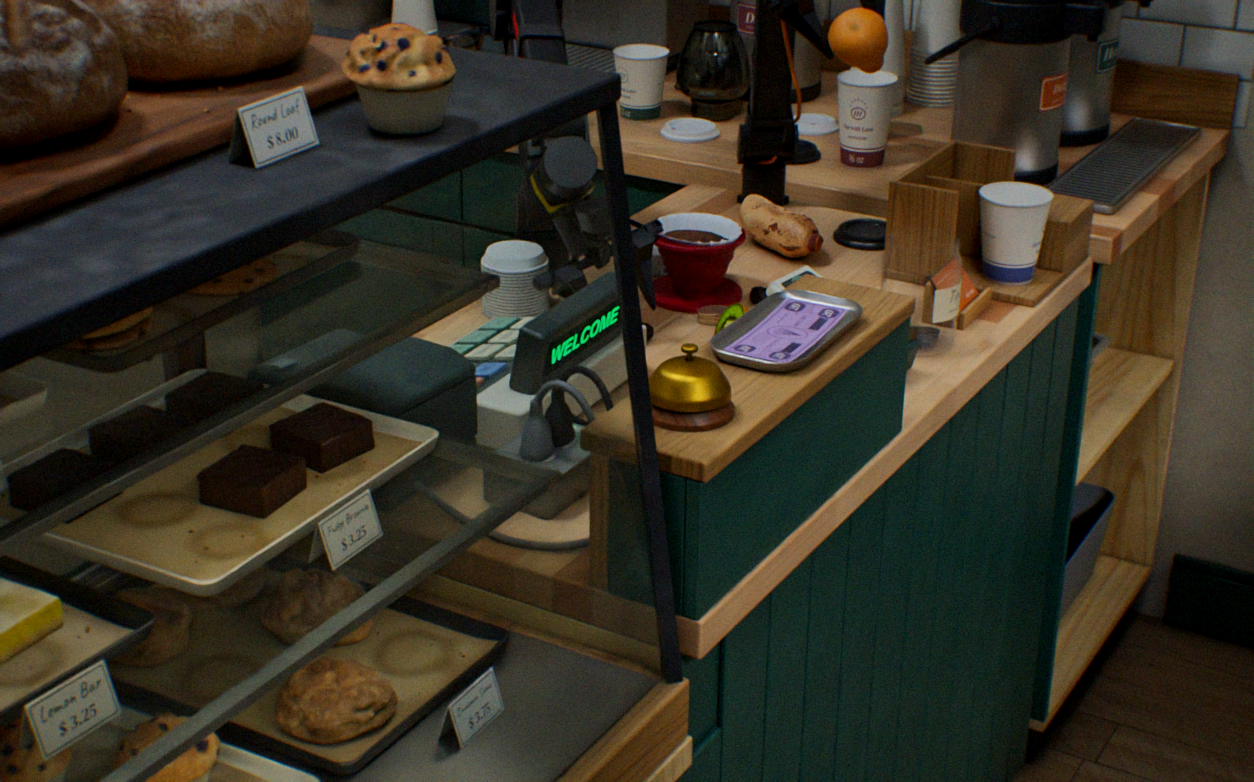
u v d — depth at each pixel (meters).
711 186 2.722
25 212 1.120
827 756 2.015
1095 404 2.993
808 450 1.753
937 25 3.066
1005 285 2.329
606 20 3.314
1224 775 2.954
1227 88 2.977
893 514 2.029
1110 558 3.344
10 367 0.979
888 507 2.010
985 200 2.298
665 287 2.339
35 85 1.161
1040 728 2.883
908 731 2.251
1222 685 3.188
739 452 1.606
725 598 1.654
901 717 2.215
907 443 1.981
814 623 1.892
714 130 2.943
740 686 1.757
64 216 1.138
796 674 1.879
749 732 1.802
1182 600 3.330
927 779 2.366
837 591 1.930
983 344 2.186
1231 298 3.107
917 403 2.034
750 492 1.656
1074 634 3.109
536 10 2.281
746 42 3.102
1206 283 3.120
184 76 1.324
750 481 1.650
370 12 3.618
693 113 3.041
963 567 2.304
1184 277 3.099
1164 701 3.141
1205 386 3.184
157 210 1.149
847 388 1.805
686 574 1.606
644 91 2.993
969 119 2.708
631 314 1.517
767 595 1.765
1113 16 2.845
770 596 1.778
